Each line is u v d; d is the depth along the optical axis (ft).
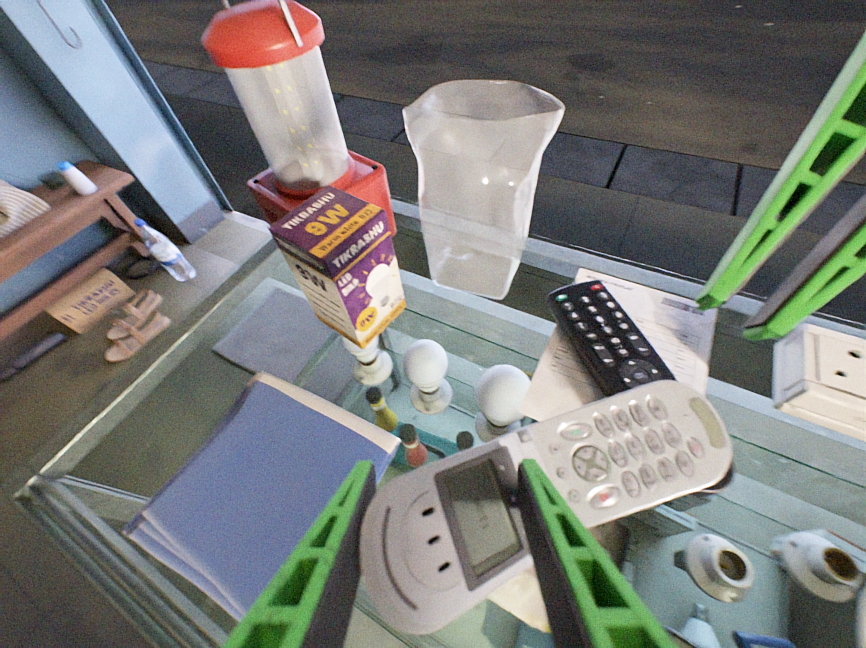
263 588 0.776
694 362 1.022
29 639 3.214
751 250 0.331
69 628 3.237
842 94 0.292
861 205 0.314
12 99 4.438
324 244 0.852
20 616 3.318
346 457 0.912
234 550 0.823
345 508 0.274
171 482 0.923
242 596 0.771
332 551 0.232
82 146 5.142
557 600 0.217
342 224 0.889
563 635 0.207
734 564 1.274
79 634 3.206
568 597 0.196
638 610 0.183
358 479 0.313
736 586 1.189
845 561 1.220
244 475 0.923
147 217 6.173
